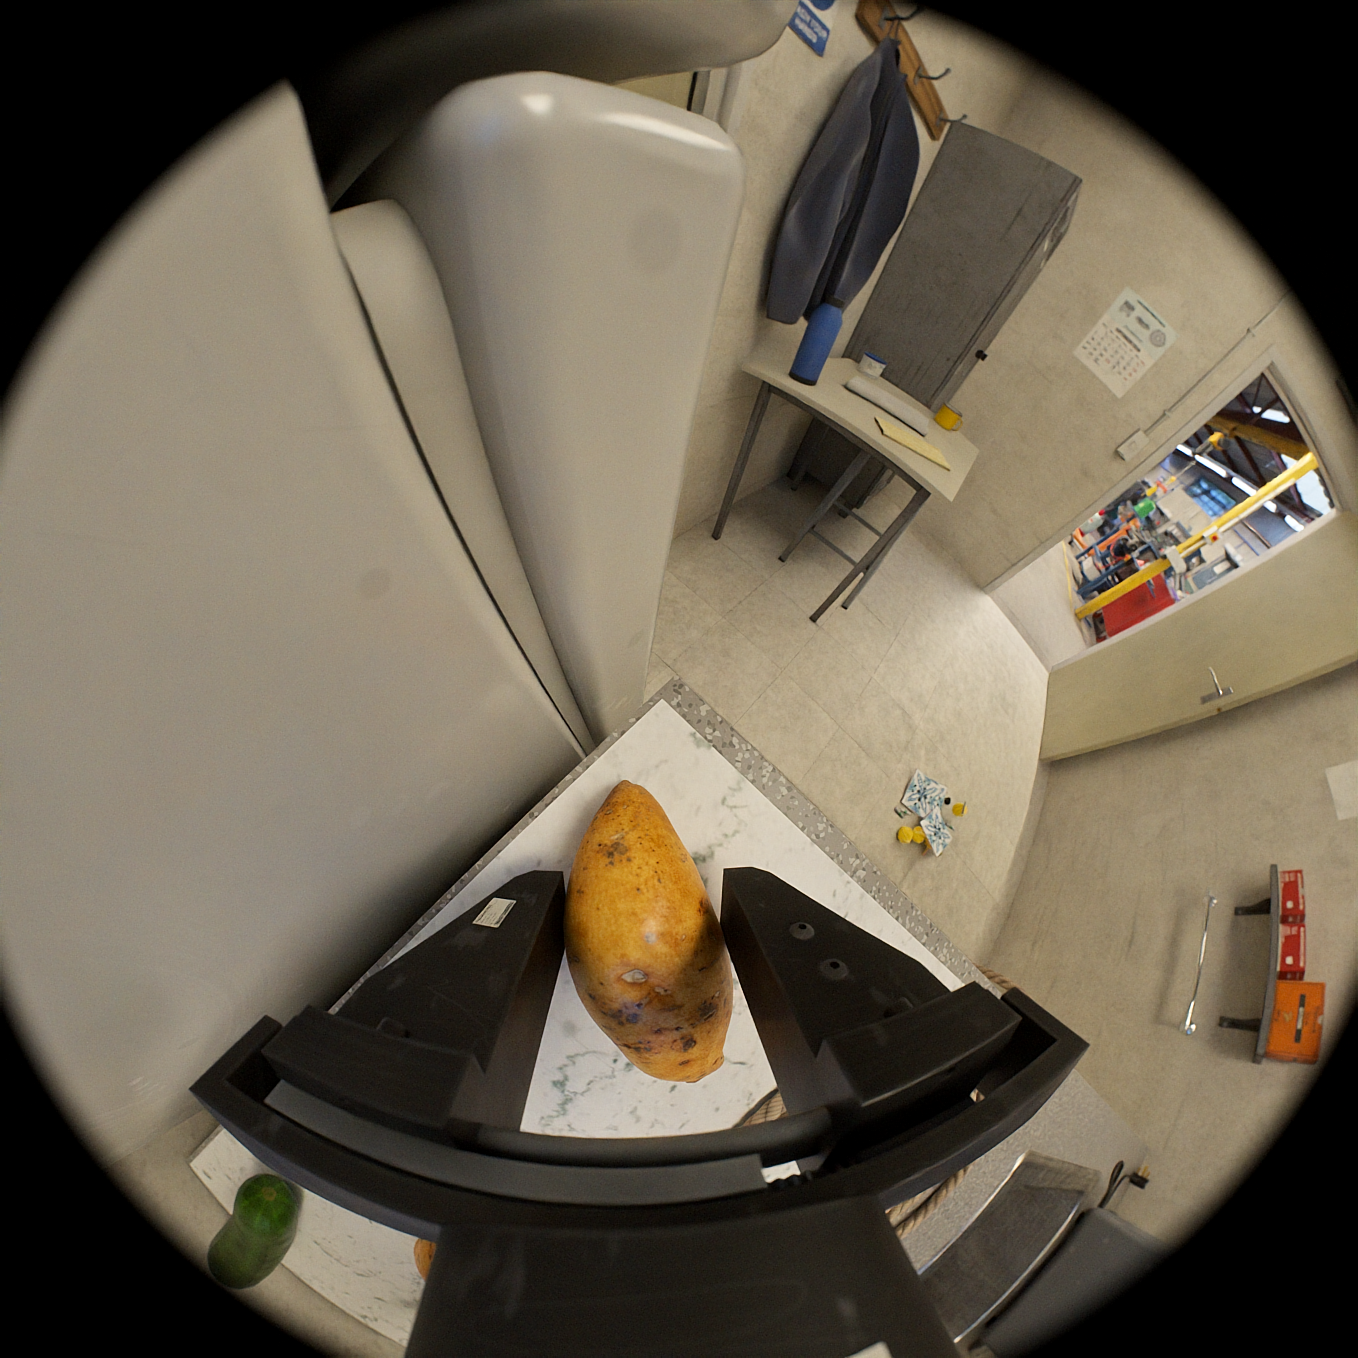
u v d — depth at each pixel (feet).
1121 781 2.766
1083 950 1.952
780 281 1.479
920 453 2.157
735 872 0.341
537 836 0.414
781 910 0.268
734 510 4.821
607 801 0.367
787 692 3.929
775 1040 0.170
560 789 0.442
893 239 1.438
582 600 0.297
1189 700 1.779
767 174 0.670
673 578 4.206
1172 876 1.363
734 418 3.084
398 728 0.204
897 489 5.564
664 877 0.293
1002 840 3.764
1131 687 2.924
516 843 0.407
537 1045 0.176
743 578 4.379
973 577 5.537
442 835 0.404
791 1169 0.263
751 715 3.769
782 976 0.188
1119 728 2.912
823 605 4.007
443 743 0.268
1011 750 4.313
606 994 0.240
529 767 0.510
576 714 0.635
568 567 0.248
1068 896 2.644
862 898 0.445
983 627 5.108
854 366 2.952
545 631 0.352
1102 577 6.124
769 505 5.004
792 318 1.777
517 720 0.362
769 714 3.805
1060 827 3.482
